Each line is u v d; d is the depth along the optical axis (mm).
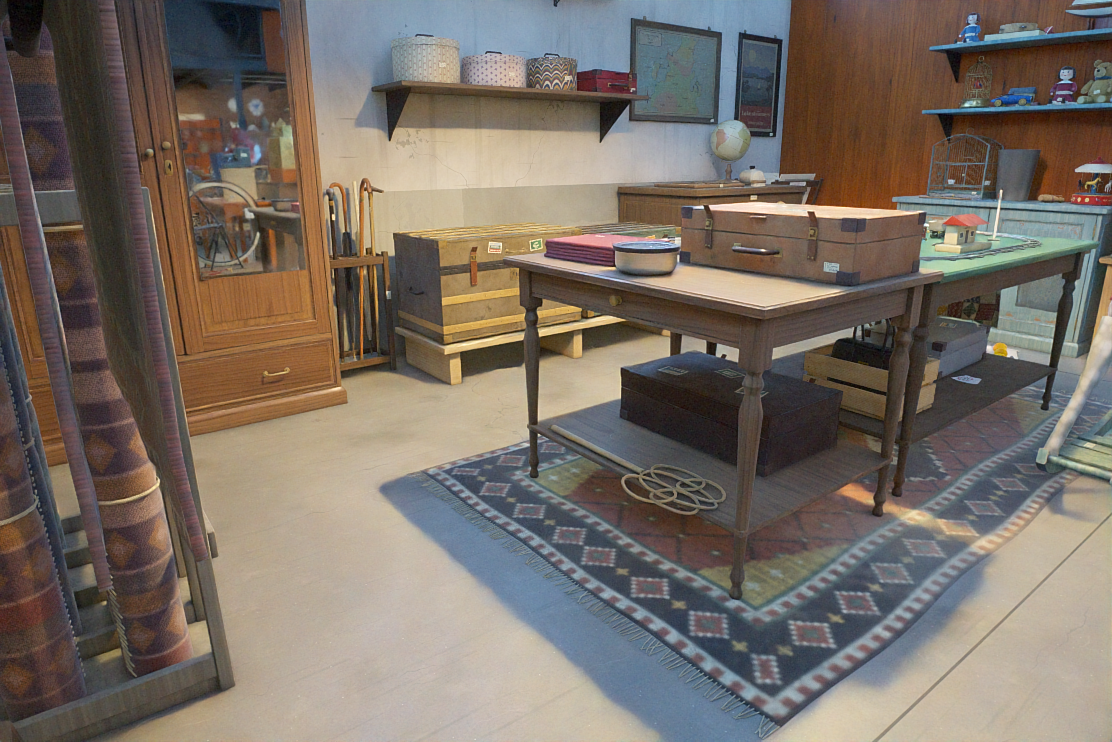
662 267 1795
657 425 2243
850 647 1540
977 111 4104
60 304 1165
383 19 3441
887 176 4885
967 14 4272
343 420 2938
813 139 5293
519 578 1820
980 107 4166
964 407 2456
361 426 2870
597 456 2080
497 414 2996
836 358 2432
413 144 3689
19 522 1193
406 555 1929
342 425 2882
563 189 4346
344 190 3525
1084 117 3886
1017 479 2331
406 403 3139
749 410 1560
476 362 3765
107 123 482
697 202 4081
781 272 1790
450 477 2398
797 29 5224
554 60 3744
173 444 460
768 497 1818
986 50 4210
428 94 3675
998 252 2371
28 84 1064
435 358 3466
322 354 3038
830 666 1483
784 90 5403
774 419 1892
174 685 1361
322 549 1959
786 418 1930
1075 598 1695
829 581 1782
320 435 2778
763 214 1801
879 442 2654
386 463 2518
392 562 1895
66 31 637
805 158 5378
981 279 2238
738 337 1552
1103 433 2601
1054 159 4047
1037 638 1555
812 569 1836
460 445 2674
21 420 1354
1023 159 3944
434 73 3308
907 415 2142
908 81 4644
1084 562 1848
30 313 2366
